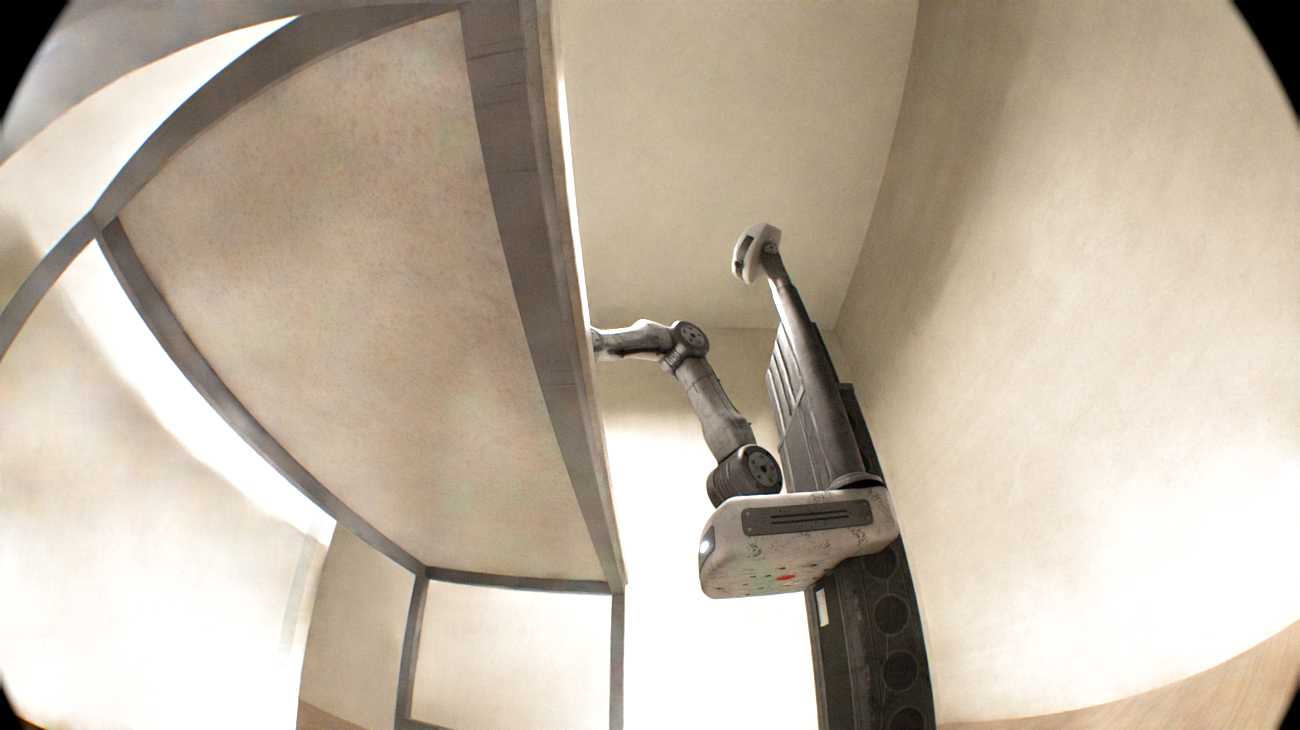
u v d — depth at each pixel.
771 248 0.862
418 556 1.114
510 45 0.174
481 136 0.221
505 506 0.762
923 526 1.670
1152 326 0.482
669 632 1.587
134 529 0.273
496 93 0.199
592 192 2.021
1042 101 0.660
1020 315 1.045
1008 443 1.134
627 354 0.714
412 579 1.694
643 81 1.547
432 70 0.204
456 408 0.517
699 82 1.547
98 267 0.184
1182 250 0.327
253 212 0.256
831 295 2.550
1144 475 0.515
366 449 0.607
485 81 0.191
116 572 0.207
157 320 0.292
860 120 1.615
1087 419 0.755
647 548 1.838
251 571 0.563
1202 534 0.276
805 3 1.169
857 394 2.406
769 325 2.777
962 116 1.095
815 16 1.215
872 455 0.595
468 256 0.339
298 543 0.740
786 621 1.591
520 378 0.472
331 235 0.300
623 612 1.137
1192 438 0.352
